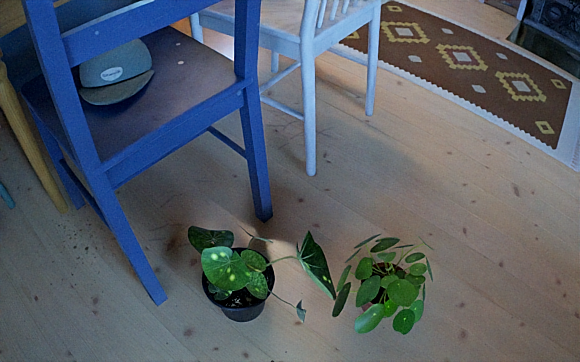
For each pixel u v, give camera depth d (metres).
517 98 1.588
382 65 1.701
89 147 0.628
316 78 1.627
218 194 1.222
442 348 0.898
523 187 1.247
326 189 1.237
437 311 0.967
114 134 0.720
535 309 0.948
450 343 0.905
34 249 1.070
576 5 1.857
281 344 0.919
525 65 1.796
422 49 1.816
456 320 0.946
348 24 1.086
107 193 0.711
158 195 1.217
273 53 1.579
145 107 0.772
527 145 1.390
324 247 1.101
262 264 0.815
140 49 0.822
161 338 0.918
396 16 2.062
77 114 0.569
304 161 1.314
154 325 0.941
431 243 1.106
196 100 0.783
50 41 0.456
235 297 0.871
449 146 1.372
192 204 1.196
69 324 0.923
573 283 0.990
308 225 1.150
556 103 1.588
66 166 1.009
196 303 0.986
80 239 1.102
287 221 1.159
